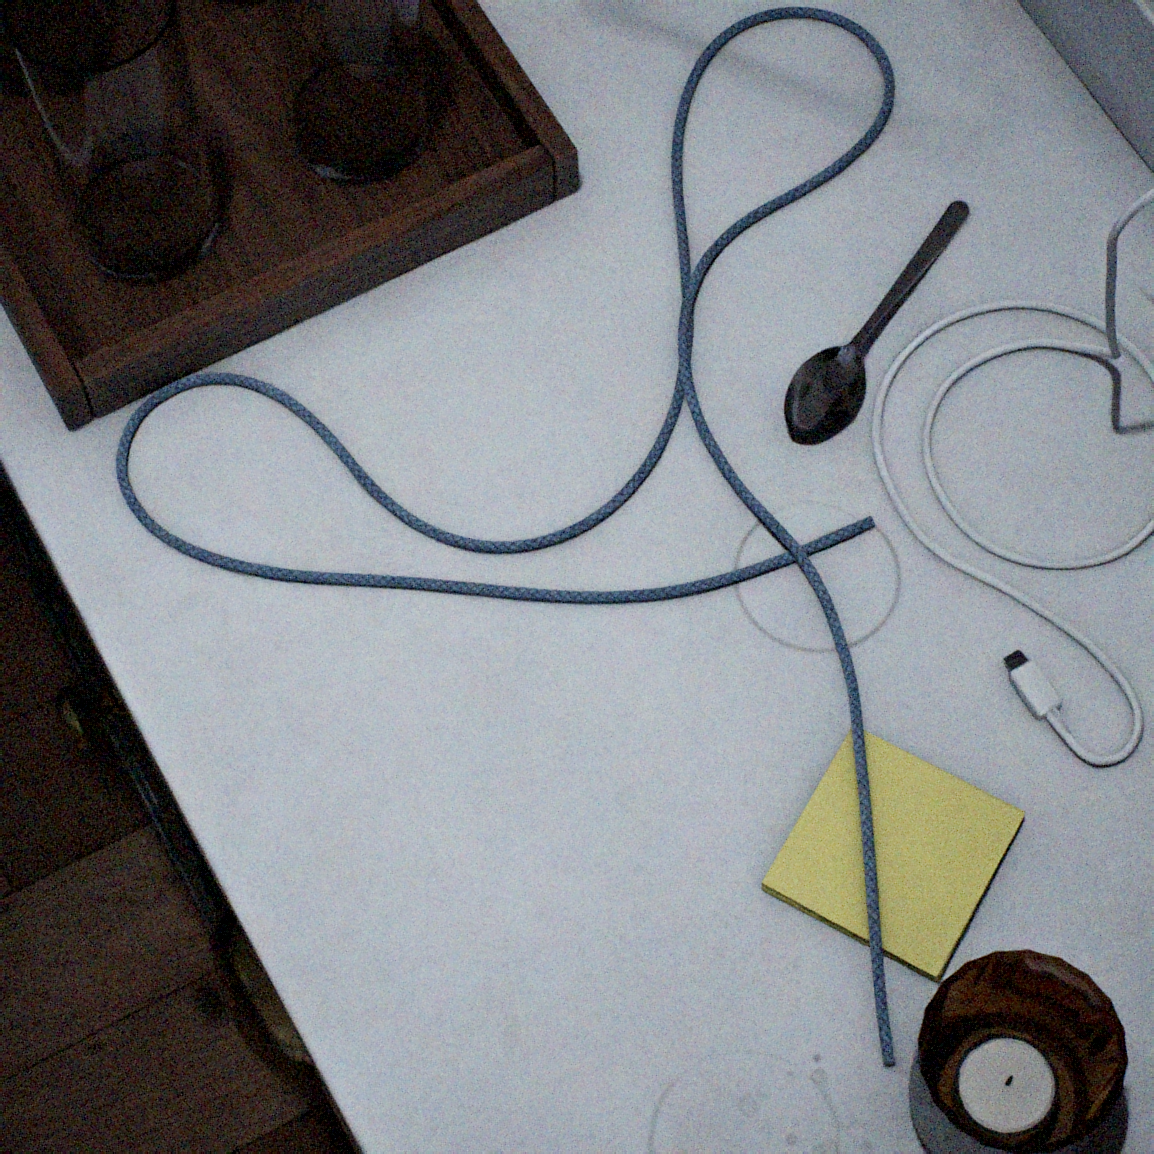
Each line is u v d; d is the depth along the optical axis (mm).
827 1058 979
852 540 1075
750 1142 965
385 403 1102
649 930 1001
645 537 1075
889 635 1056
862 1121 969
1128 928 1002
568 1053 980
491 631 1056
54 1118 1880
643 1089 974
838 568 1069
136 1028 1910
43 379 1091
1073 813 1022
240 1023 1105
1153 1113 970
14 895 1955
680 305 1124
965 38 1187
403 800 1025
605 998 990
